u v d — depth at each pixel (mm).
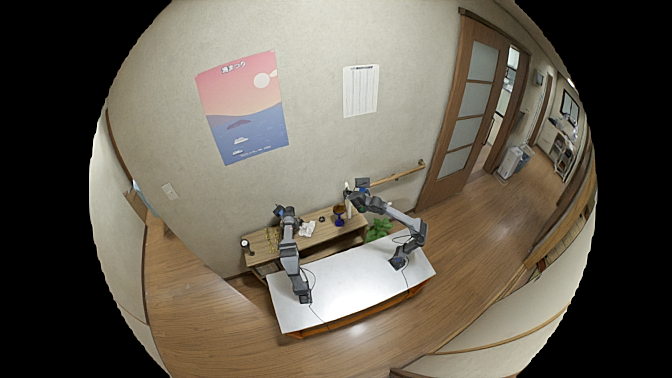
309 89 936
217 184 1053
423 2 742
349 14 721
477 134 1792
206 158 920
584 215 980
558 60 840
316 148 1201
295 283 987
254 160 1071
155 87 539
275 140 1048
